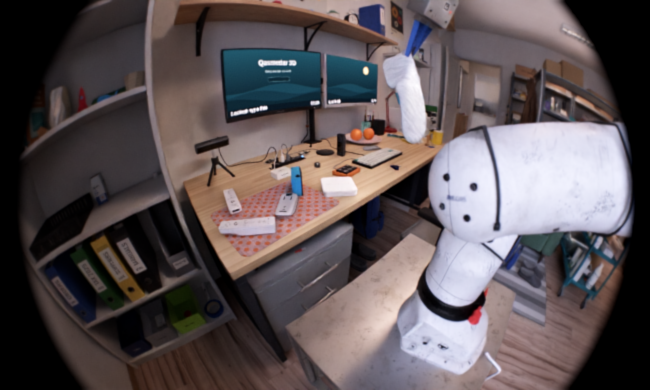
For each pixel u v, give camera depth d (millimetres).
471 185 127
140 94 410
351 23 892
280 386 660
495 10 1251
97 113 338
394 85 421
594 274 438
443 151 158
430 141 1399
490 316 321
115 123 487
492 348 251
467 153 132
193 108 749
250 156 1063
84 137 383
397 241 1551
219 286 1161
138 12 284
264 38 825
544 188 96
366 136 1267
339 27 942
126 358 469
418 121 438
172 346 700
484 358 239
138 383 427
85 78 285
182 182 835
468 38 2452
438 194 161
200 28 544
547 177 93
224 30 670
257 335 897
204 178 831
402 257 528
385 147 1187
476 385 195
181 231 881
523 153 106
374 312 389
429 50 2426
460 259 225
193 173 863
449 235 257
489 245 212
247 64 712
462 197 136
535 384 313
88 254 361
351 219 1705
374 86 1336
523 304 823
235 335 878
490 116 5428
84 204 437
